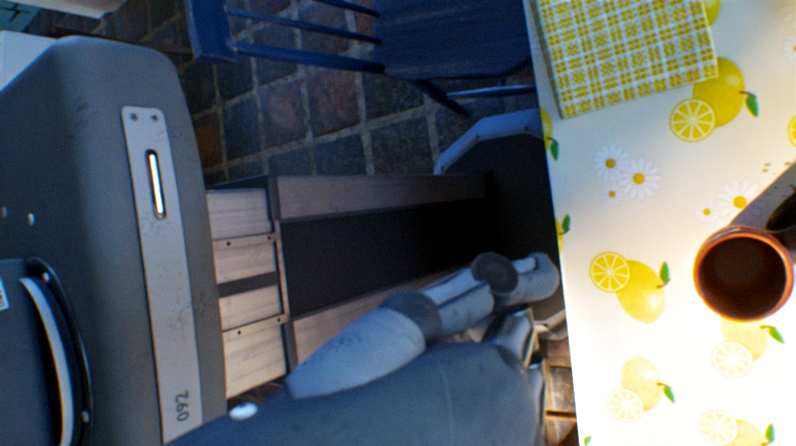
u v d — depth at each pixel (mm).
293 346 610
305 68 1793
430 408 115
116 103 268
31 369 282
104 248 250
